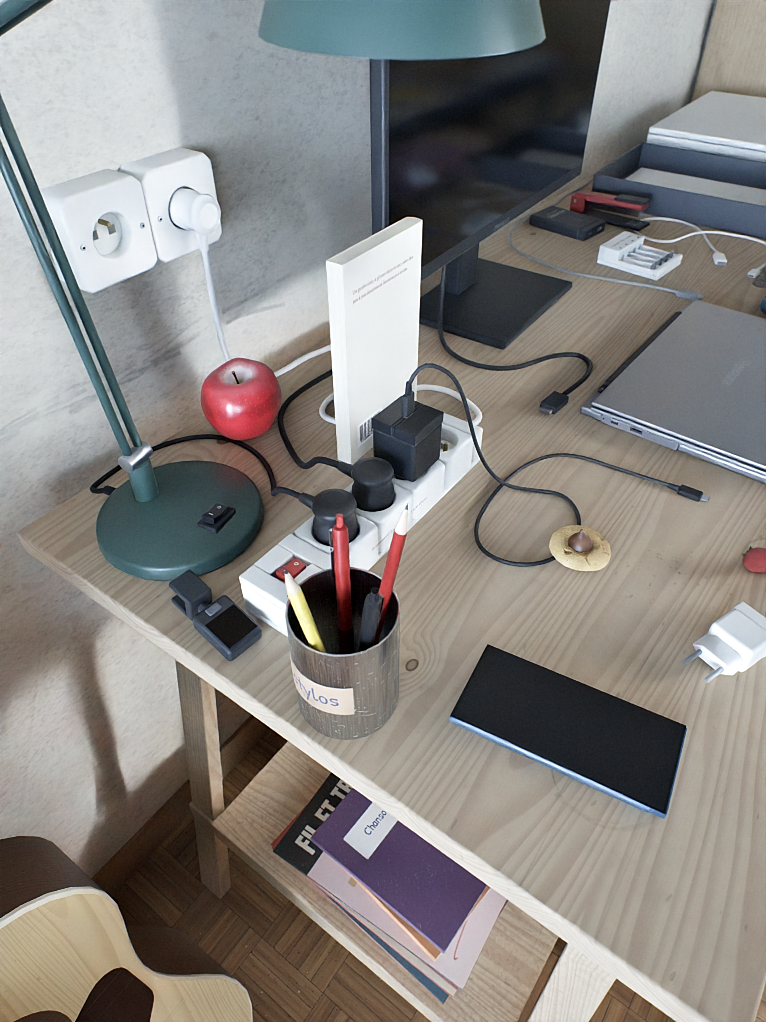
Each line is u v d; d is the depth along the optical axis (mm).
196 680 810
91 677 876
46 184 591
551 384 828
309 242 886
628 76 1497
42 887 577
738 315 913
